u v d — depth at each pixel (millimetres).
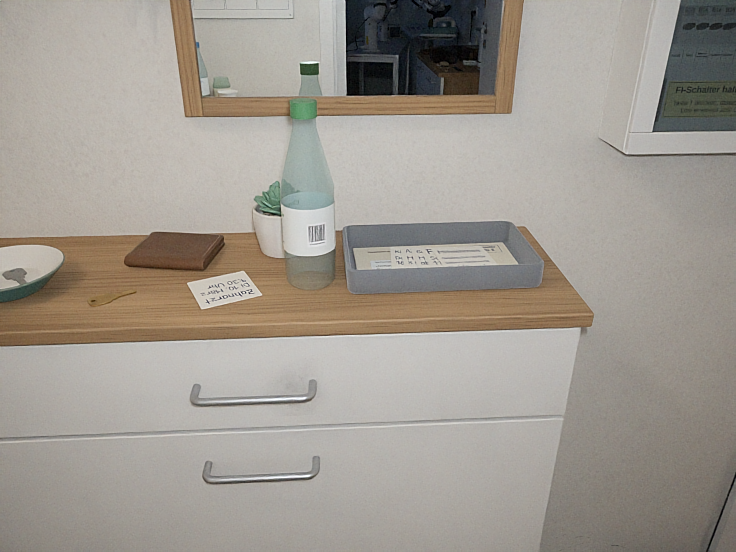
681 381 1123
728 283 1032
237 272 803
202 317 701
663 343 1081
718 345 1091
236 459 785
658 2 729
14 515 804
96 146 858
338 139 876
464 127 880
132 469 782
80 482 786
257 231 832
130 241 896
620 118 827
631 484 1238
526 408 778
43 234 912
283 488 814
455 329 709
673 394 1136
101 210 901
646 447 1193
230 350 709
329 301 736
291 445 781
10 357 694
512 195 933
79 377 712
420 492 834
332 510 839
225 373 723
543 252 866
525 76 853
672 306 1046
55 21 782
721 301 1048
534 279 758
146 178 884
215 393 736
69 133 848
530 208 945
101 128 847
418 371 741
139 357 705
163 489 801
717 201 961
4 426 737
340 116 861
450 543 885
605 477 1224
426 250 841
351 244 873
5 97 820
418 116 869
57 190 883
